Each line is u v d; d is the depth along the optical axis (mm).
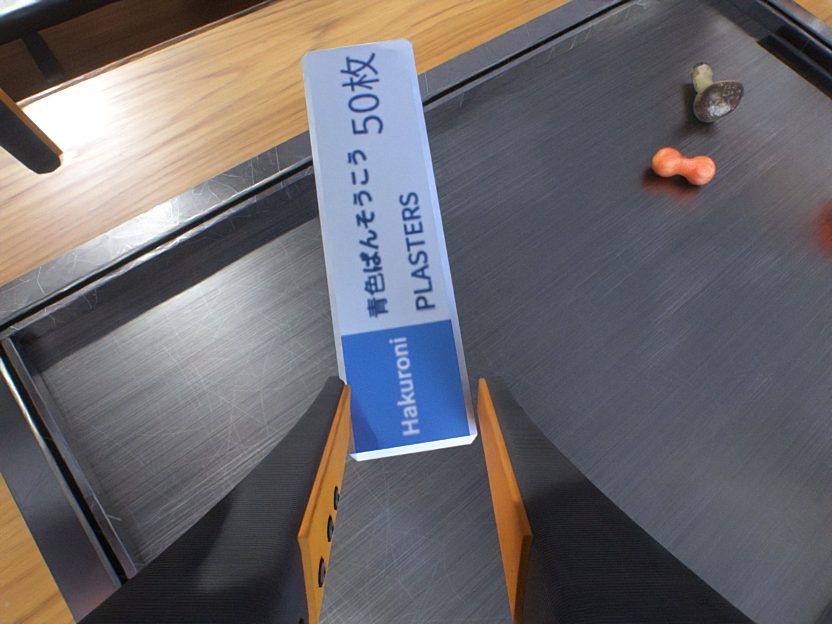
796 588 291
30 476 264
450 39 430
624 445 316
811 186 419
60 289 306
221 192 345
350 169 111
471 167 394
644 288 364
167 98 378
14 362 288
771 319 363
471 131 409
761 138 436
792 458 322
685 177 403
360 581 273
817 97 465
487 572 281
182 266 339
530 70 444
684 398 332
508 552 72
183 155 358
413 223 109
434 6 446
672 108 441
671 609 51
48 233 324
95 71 382
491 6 453
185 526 276
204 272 339
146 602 51
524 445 80
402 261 107
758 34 495
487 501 296
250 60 400
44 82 886
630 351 343
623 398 329
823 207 411
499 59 419
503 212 380
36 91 889
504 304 349
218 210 341
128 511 277
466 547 285
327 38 418
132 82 381
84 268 314
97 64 921
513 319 345
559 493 69
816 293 376
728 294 368
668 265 374
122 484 282
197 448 293
